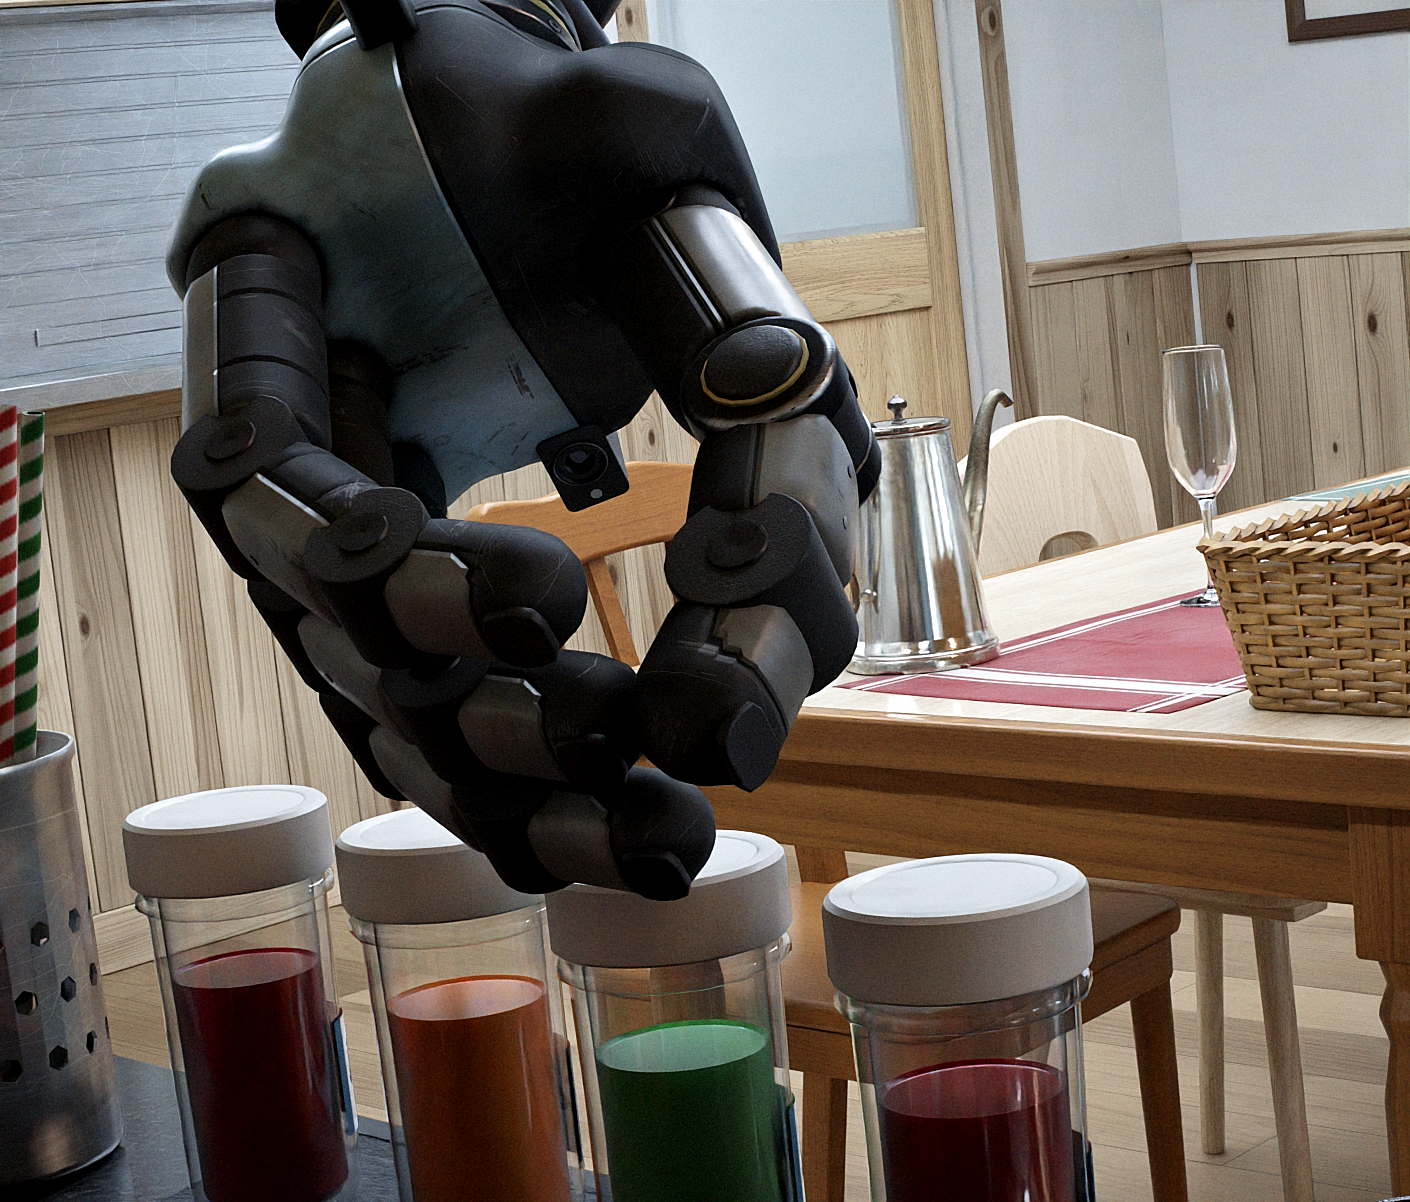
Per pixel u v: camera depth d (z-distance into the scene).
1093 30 6.459
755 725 0.462
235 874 0.645
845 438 0.506
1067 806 2.078
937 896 0.518
